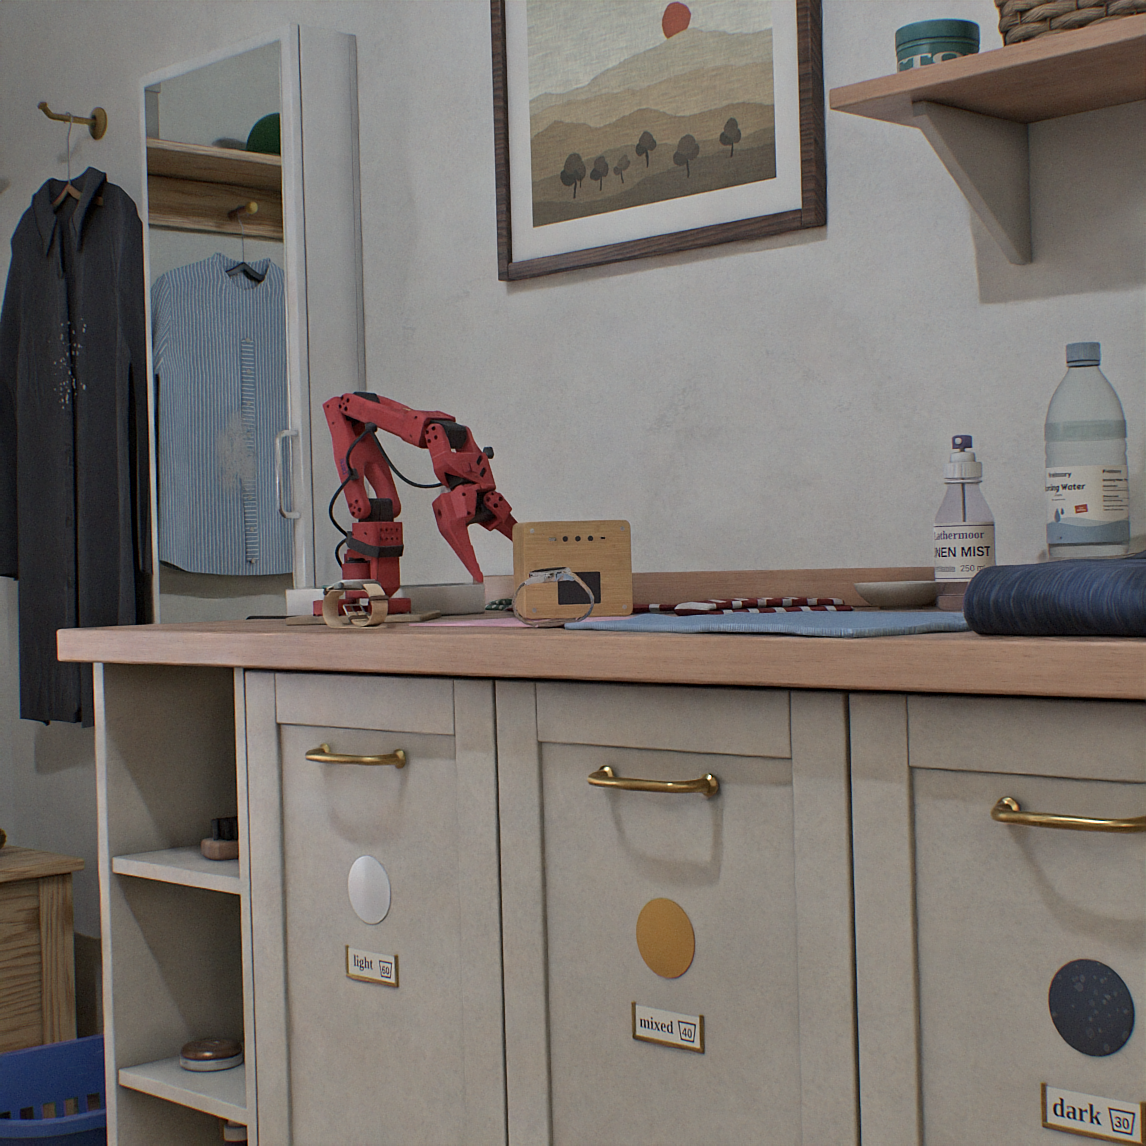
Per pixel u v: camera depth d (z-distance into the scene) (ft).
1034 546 7.064
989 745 4.735
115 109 11.402
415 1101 6.362
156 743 7.802
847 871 5.055
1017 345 7.095
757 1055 5.312
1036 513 7.055
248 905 6.974
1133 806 4.484
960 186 6.815
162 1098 7.795
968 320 7.242
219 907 7.993
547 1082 5.890
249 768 6.949
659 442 8.373
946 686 4.662
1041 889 4.664
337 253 9.678
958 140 6.730
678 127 8.185
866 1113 5.028
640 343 8.439
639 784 5.405
